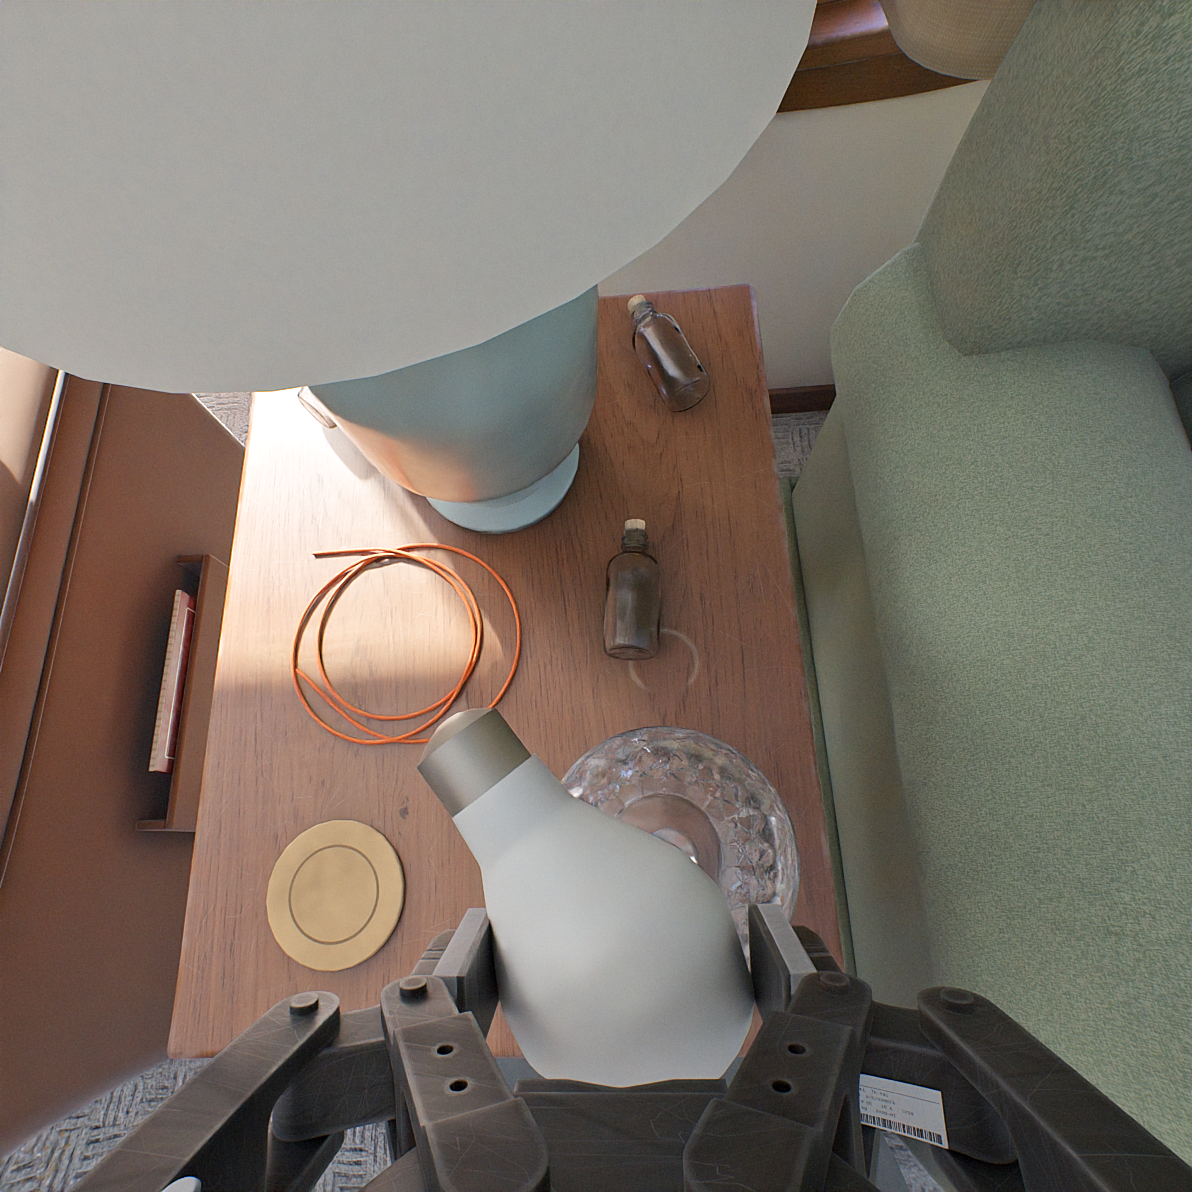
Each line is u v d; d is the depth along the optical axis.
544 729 0.495
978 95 0.708
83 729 0.644
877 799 0.713
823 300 0.968
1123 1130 0.092
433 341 0.189
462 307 0.183
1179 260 0.456
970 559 0.499
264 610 0.543
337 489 0.570
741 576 0.517
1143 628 0.443
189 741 0.738
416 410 0.351
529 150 0.160
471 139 0.153
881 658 0.616
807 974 0.131
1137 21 0.381
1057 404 0.497
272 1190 0.109
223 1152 0.095
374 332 0.182
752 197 0.807
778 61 0.200
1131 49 0.383
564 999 0.142
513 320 0.192
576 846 0.157
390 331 0.183
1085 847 0.423
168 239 0.157
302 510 0.567
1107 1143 0.090
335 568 0.549
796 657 0.495
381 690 0.515
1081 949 0.414
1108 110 0.393
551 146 0.162
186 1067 0.979
